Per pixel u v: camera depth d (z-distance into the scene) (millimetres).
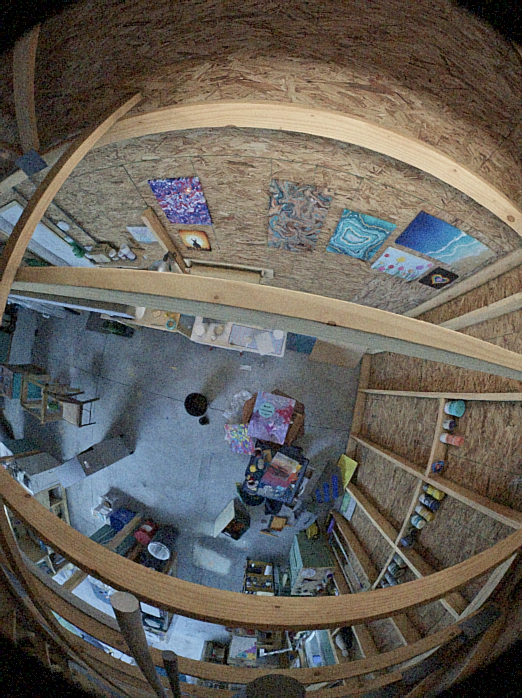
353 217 1022
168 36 184
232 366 3063
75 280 306
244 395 2986
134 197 1080
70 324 3162
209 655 1477
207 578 2460
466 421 1122
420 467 1440
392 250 1191
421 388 1777
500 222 608
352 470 2533
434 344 289
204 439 2902
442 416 1278
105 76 272
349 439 2864
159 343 3110
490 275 994
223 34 212
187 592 259
